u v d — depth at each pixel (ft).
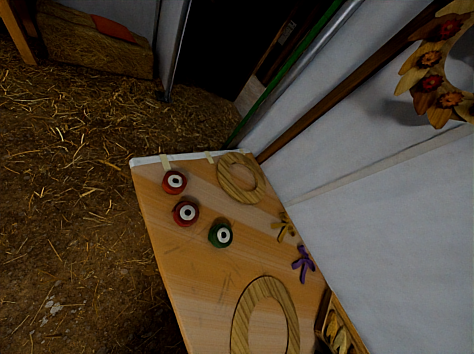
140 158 1.382
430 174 1.188
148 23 5.022
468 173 1.028
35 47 3.584
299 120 1.860
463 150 1.029
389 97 1.308
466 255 1.095
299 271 1.769
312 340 1.371
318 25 1.337
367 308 1.755
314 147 1.947
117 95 4.363
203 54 10.182
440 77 0.844
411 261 1.375
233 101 9.024
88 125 3.412
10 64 3.029
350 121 1.586
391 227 1.458
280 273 1.595
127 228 2.846
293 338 1.265
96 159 3.149
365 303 1.765
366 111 1.462
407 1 1.087
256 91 13.271
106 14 4.322
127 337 2.084
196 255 1.216
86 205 2.649
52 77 3.465
